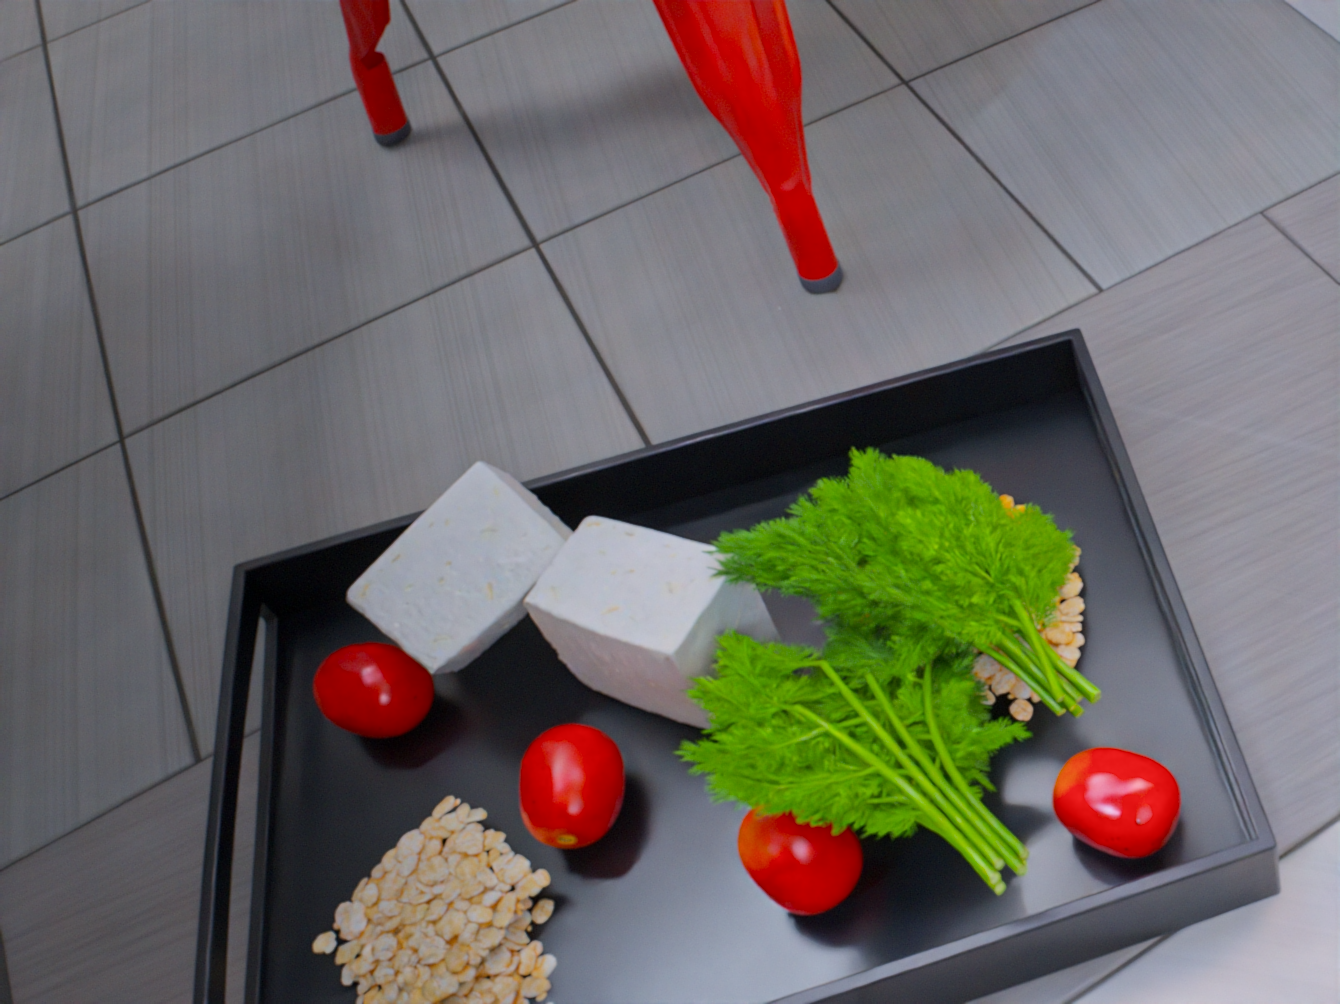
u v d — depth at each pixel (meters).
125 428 0.919
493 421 0.916
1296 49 1.142
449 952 0.670
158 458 0.902
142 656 0.807
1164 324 0.956
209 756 0.767
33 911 0.707
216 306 0.991
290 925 0.693
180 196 1.070
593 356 0.950
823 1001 0.626
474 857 0.703
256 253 1.025
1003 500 0.809
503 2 1.219
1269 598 0.821
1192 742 0.753
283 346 0.963
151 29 1.220
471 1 1.222
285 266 1.015
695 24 0.844
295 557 0.781
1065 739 0.755
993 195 1.040
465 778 0.744
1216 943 0.697
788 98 0.899
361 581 0.705
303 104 1.138
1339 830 0.733
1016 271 0.990
